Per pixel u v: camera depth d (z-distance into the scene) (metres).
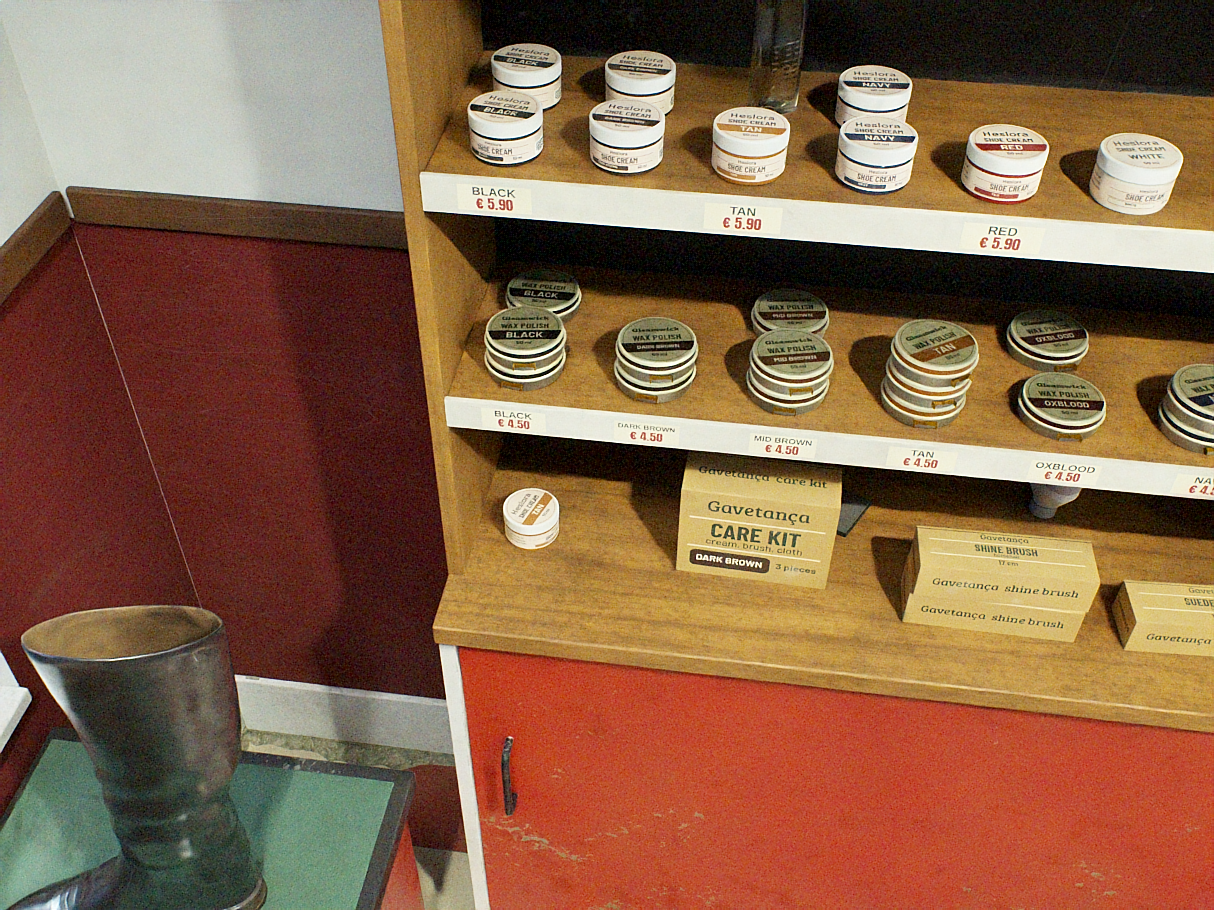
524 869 1.632
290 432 1.601
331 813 1.364
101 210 1.386
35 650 0.985
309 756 2.057
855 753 1.351
